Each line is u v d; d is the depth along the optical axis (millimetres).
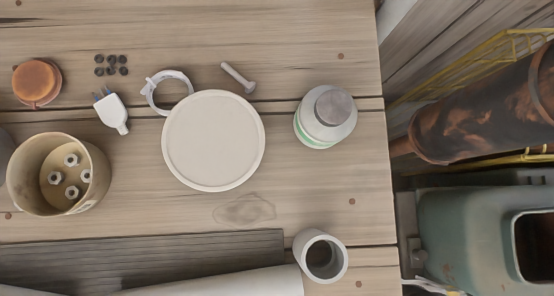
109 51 445
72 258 407
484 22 655
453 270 546
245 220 419
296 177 426
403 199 668
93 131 431
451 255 548
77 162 415
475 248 502
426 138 500
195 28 450
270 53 447
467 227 511
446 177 877
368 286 410
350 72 445
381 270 413
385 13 470
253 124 358
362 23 454
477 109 383
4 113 433
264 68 444
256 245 411
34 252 408
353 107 372
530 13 628
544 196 508
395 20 476
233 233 413
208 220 419
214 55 446
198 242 411
